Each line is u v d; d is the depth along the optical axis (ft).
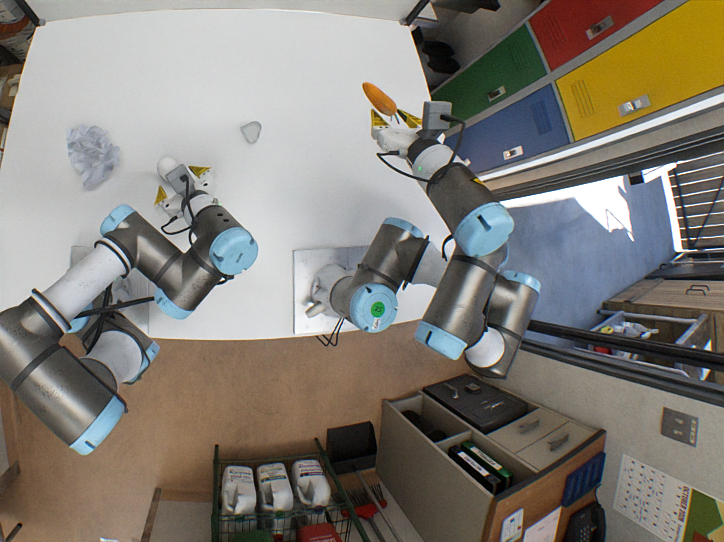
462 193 0.828
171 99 2.555
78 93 2.584
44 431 3.914
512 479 1.573
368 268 1.570
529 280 1.014
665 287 3.010
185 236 2.227
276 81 2.604
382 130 1.308
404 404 3.901
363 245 2.182
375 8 2.706
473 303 0.792
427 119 1.055
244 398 4.260
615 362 1.618
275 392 4.285
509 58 3.216
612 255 4.566
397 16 2.779
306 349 4.513
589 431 1.448
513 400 2.783
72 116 2.517
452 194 0.862
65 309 0.940
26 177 2.355
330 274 1.940
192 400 4.249
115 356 1.128
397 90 2.592
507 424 2.490
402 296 2.059
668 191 4.984
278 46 2.715
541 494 1.180
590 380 1.805
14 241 2.191
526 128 3.014
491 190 4.512
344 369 4.372
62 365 0.777
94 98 2.566
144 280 2.081
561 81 2.385
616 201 5.030
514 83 3.177
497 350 0.888
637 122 1.440
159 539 2.457
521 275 1.056
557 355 2.478
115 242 1.191
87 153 2.374
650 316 2.652
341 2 2.679
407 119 1.456
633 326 2.942
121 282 1.980
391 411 3.751
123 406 0.795
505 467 1.785
